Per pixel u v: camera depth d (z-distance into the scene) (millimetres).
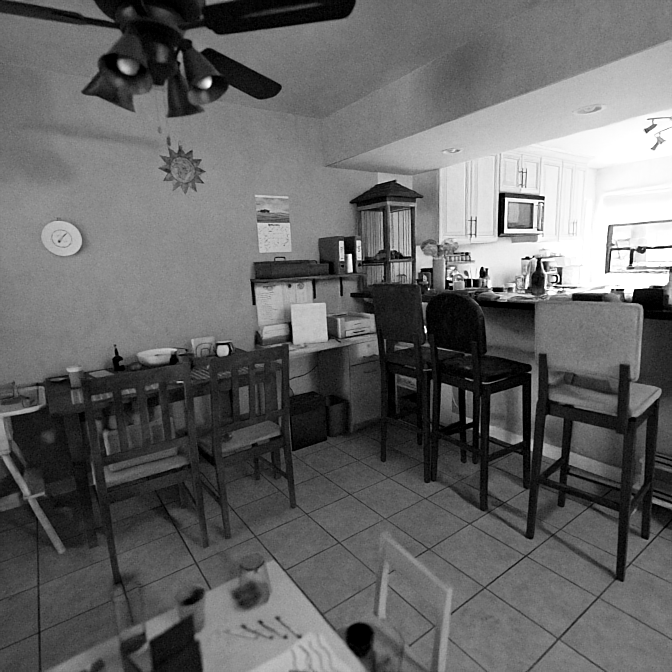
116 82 1247
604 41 1744
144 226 2731
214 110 2889
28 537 2225
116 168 2598
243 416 2562
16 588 1867
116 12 1266
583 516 2185
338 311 3717
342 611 1665
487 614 1621
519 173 4439
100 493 1794
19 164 2328
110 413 2086
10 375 2426
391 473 2709
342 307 3736
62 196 2459
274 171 3200
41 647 1567
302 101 2971
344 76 2596
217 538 2145
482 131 2654
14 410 1952
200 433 2329
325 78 2612
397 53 2334
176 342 2943
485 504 2259
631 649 1453
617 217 5893
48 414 2559
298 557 1980
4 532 2278
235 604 1118
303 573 1878
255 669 934
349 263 3384
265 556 1998
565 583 1753
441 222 3851
